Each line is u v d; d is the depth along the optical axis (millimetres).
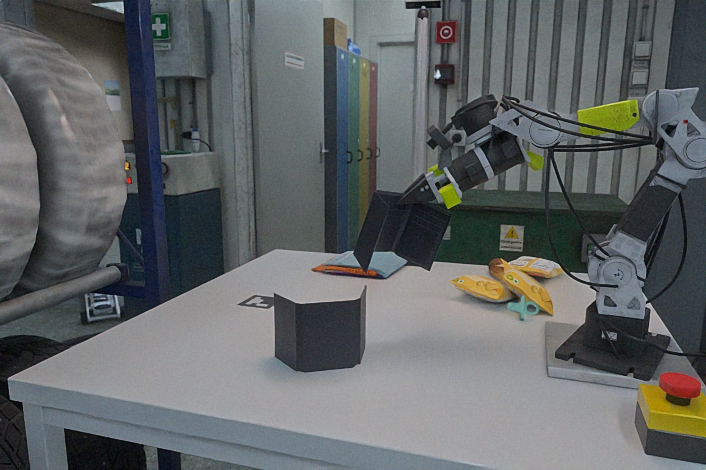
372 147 5230
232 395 732
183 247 2742
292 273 1335
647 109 739
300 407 701
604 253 797
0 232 894
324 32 4210
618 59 2393
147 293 1257
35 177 938
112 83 8327
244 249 3204
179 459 1365
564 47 2447
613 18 2370
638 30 2351
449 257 2175
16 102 938
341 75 4247
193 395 732
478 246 2132
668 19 2299
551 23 2445
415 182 891
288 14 3440
